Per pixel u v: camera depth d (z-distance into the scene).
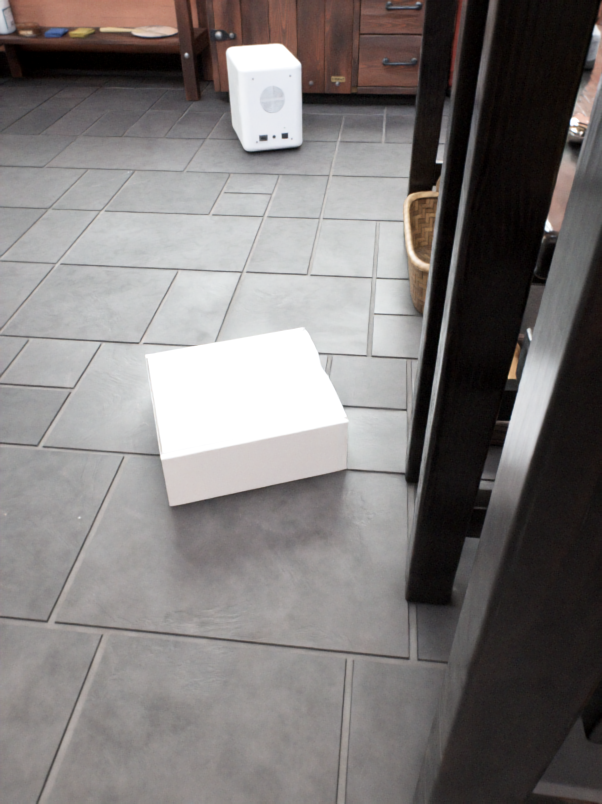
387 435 1.049
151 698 0.726
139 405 1.118
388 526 0.906
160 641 0.779
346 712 0.713
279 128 2.025
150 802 0.646
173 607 0.814
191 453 0.880
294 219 1.685
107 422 1.086
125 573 0.854
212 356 1.049
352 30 2.257
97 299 1.393
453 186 0.669
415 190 1.510
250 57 1.983
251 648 0.773
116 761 0.676
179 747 0.686
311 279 1.443
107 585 0.841
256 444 0.902
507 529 0.251
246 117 1.985
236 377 1.005
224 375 1.010
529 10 0.391
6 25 2.564
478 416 0.600
